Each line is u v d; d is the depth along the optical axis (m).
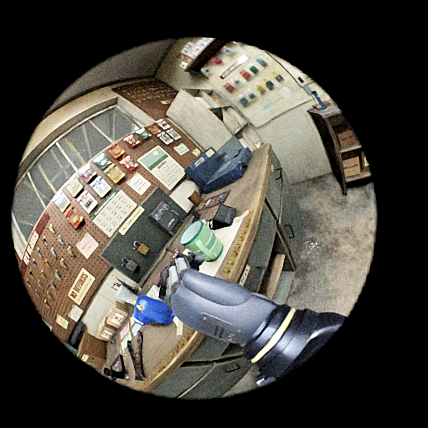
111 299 0.555
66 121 0.420
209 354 0.207
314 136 0.743
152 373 0.122
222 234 0.420
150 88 0.896
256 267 0.348
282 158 1.269
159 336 0.242
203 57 0.507
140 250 0.632
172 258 0.577
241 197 0.497
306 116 0.634
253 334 0.058
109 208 0.638
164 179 0.865
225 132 0.877
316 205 0.925
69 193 0.491
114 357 0.214
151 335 0.260
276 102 0.733
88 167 0.549
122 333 0.343
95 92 0.529
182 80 0.954
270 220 0.445
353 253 0.343
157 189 0.773
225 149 1.019
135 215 0.676
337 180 0.742
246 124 1.173
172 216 0.729
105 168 0.641
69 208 0.468
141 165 0.785
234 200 0.527
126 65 0.462
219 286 0.088
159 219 0.684
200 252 0.330
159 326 0.278
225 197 0.601
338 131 0.342
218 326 0.072
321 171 0.973
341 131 0.306
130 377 0.108
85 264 0.503
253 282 0.334
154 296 0.391
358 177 0.361
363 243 0.272
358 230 0.359
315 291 0.497
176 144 0.972
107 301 0.536
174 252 0.573
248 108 0.989
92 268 0.524
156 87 0.947
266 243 0.402
